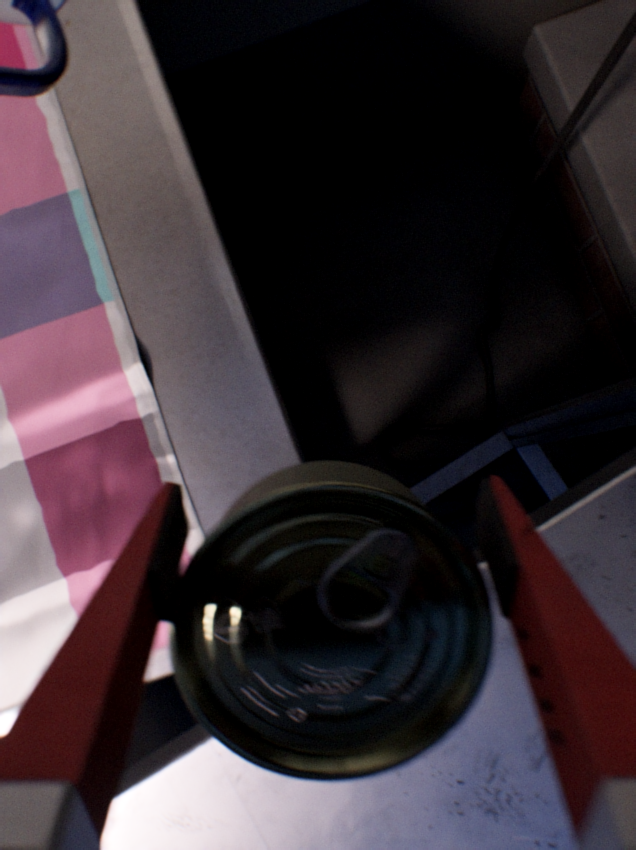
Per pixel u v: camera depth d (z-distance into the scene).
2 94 0.212
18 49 0.392
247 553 0.157
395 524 0.156
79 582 0.359
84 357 0.371
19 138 0.387
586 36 0.992
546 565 0.142
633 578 0.314
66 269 0.377
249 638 0.161
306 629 0.160
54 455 0.367
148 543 0.152
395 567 0.156
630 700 0.113
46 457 0.367
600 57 0.987
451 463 1.094
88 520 0.362
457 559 0.154
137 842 0.310
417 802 0.308
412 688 0.164
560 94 0.993
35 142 0.386
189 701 0.160
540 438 0.945
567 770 0.117
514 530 0.151
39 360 0.372
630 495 0.318
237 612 0.159
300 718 0.166
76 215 0.380
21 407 0.368
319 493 0.149
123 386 0.367
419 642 0.161
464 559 0.153
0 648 0.357
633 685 0.116
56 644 0.356
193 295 0.374
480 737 0.310
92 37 0.392
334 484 0.149
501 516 0.157
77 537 0.362
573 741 0.113
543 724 0.129
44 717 0.114
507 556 0.146
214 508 0.361
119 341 0.371
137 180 0.382
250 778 0.311
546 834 0.304
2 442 0.368
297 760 0.166
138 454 0.365
